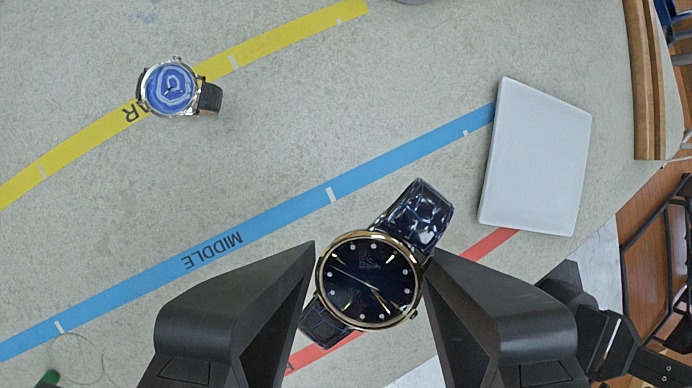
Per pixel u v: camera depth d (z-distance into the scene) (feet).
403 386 1.578
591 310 1.424
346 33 0.989
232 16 0.902
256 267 0.342
